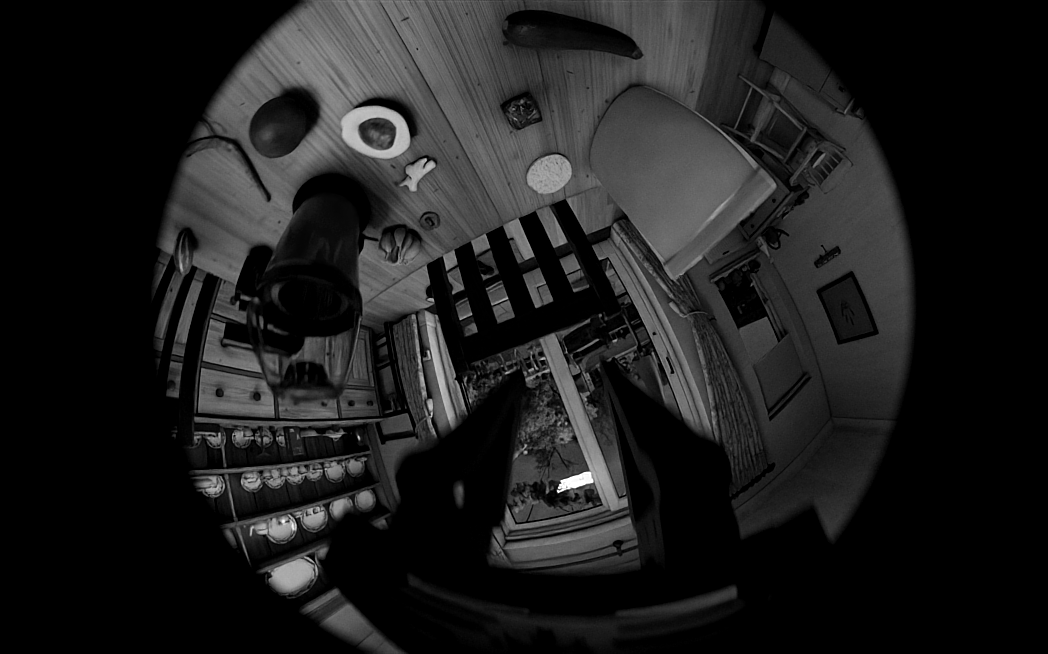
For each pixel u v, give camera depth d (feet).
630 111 0.750
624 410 0.220
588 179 1.350
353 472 4.113
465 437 0.225
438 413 5.711
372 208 0.948
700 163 0.603
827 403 2.702
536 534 4.334
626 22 0.404
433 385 6.011
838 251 2.056
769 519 1.866
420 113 0.642
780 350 4.119
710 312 4.927
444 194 1.098
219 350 1.353
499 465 0.263
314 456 3.235
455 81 0.572
